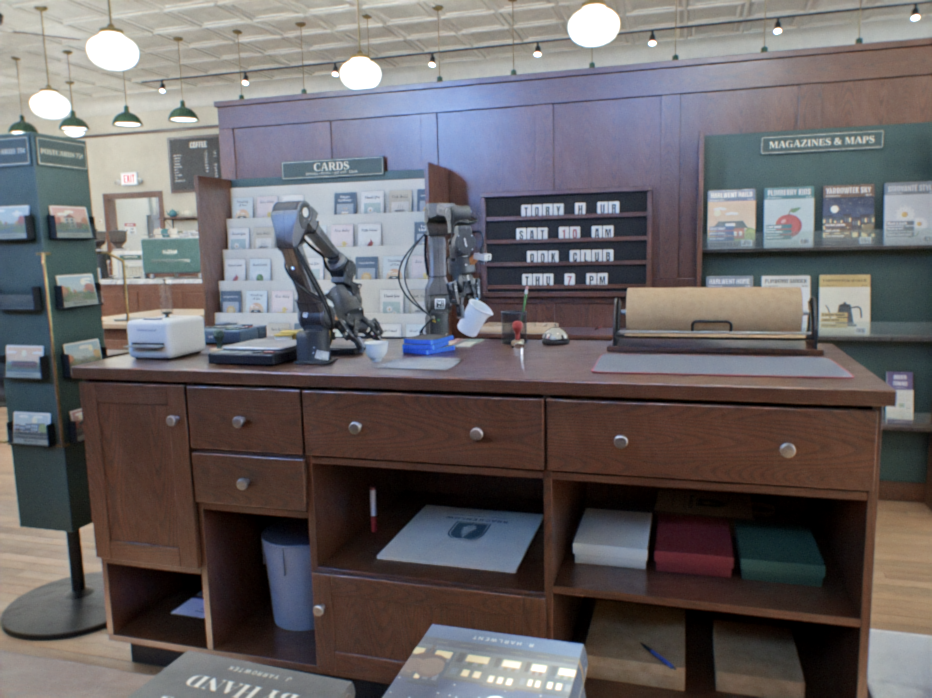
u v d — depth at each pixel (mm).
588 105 3594
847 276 3341
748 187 3418
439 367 1872
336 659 1940
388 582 1864
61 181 2372
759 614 1634
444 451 1771
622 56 9216
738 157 3412
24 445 2399
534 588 1794
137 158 11466
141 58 9162
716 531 1927
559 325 3786
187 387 1954
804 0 7499
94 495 2093
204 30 8048
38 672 857
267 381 1882
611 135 3583
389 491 2406
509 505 2365
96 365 2055
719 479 1598
